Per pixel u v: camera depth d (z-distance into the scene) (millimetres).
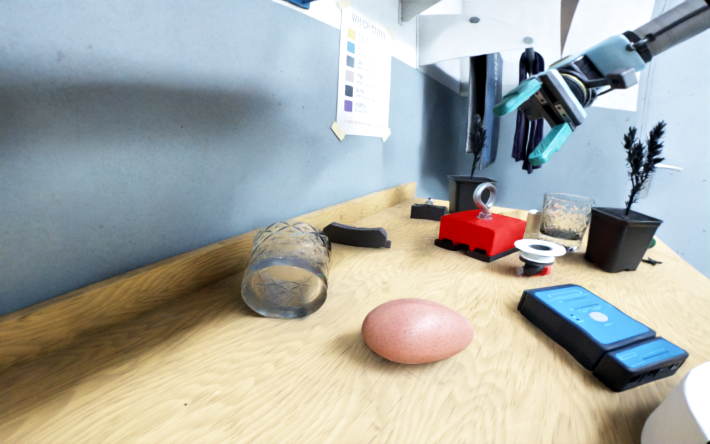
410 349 206
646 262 418
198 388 194
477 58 846
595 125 1085
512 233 447
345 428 167
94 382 181
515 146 932
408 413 180
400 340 207
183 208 339
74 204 236
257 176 425
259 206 441
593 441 139
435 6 858
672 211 1099
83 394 167
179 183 328
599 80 303
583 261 432
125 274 272
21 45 166
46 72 183
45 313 197
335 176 588
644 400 164
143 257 307
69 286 240
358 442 156
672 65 930
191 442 145
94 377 186
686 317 258
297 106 456
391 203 755
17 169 187
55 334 205
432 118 996
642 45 294
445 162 1231
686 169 1023
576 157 1167
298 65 433
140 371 203
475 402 186
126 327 258
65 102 204
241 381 207
